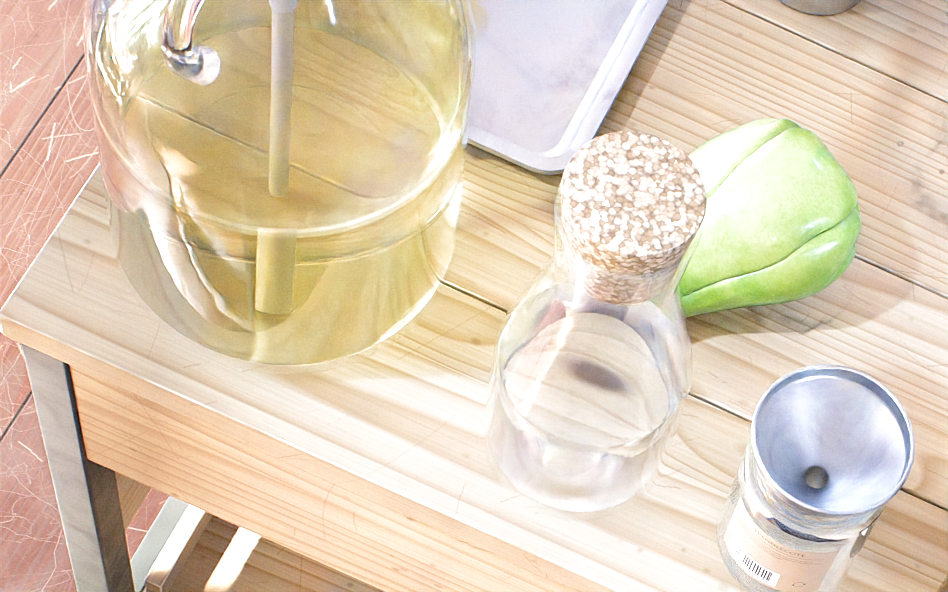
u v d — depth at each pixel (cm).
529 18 124.9
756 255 114.6
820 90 127.1
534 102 122.8
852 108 127.0
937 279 123.6
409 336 116.2
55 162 211.0
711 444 117.0
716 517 115.4
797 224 114.4
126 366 112.6
